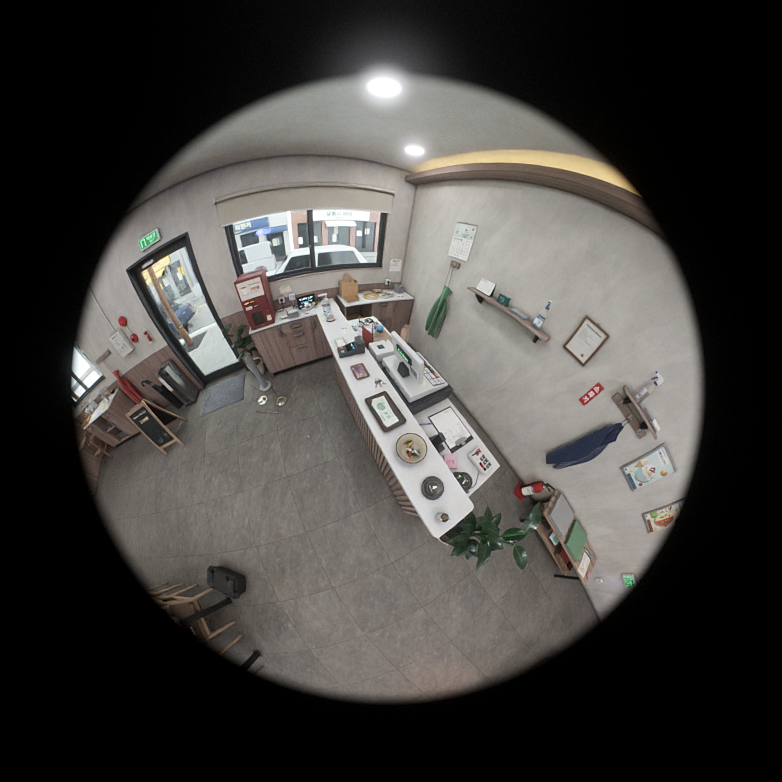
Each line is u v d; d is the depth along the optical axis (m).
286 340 1.884
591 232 0.327
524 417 1.415
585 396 0.799
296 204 1.002
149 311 0.650
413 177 1.070
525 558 0.400
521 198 0.585
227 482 1.174
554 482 1.126
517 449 1.562
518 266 0.969
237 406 1.780
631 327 0.352
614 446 0.563
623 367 0.471
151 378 1.033
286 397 1.998
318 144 0.458
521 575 0.795
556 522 0.827
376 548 1.095
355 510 1.309
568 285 0.682
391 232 1.765
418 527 1.251
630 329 0.363
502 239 0.953
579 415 0.868
